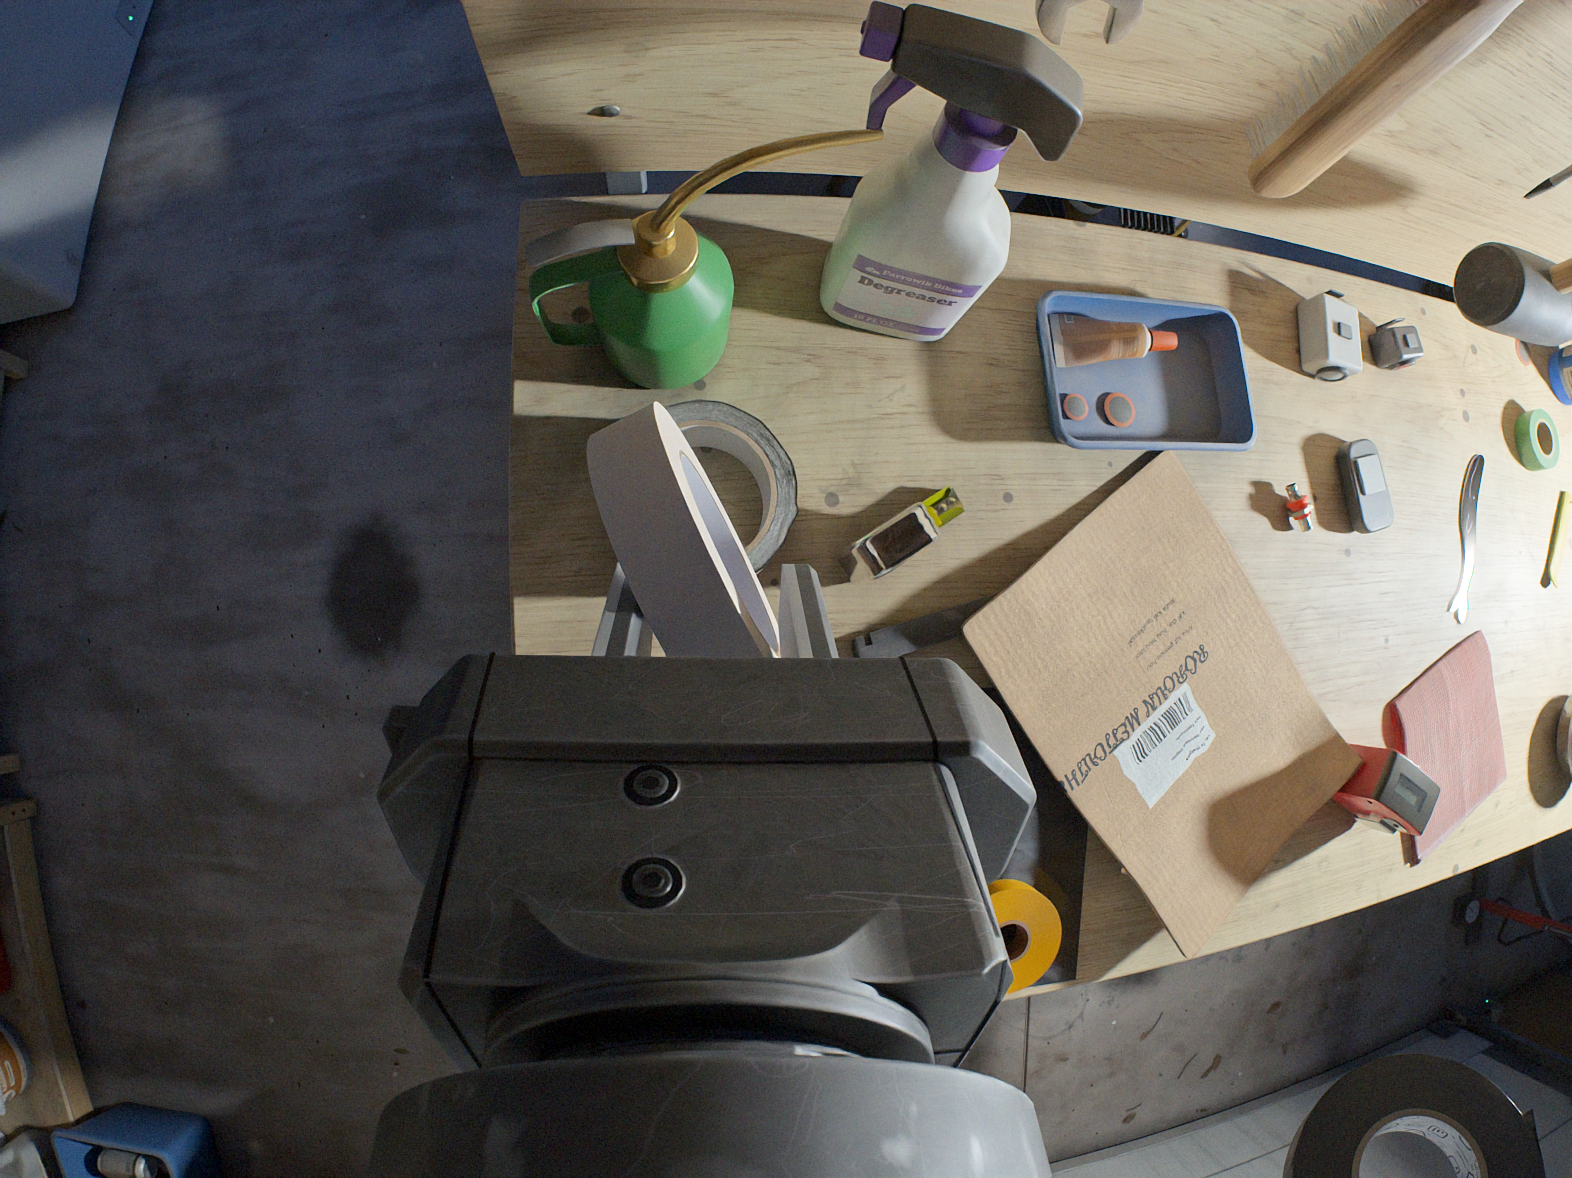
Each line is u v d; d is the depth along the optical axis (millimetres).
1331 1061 1511
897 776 116
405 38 1270
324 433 1242
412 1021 1231
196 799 1185
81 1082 1075
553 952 84
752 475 443
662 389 433
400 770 115
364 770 1238
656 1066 59
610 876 96
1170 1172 1278
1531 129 275
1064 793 463
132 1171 954
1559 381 546
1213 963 1458
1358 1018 1524
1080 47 291
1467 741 516
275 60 1227
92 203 1128
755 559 393
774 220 449
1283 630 492
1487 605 530
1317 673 496
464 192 1286
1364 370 514
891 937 92
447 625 1268
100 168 1129
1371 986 1531
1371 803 441
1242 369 467
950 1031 97
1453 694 510
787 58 307
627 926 90
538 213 429
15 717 1122
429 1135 58
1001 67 229
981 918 95
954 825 108
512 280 1297
